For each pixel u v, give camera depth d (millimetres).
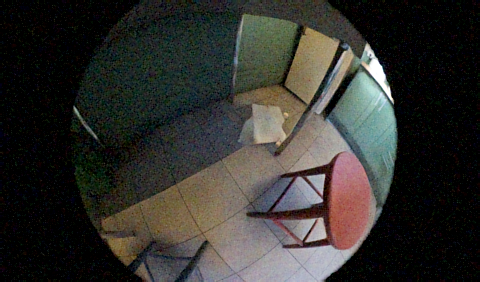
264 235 439
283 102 1055
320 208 177
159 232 376
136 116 557
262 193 571
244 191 572
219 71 729
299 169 667
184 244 371
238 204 530
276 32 638
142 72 405
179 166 607
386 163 312
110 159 521
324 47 551
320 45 571
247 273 299
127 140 605
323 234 400
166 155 632
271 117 747
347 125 766
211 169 622
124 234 224
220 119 833
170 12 195
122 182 467
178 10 199
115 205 363
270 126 732
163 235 372
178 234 397
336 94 1056
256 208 523
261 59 832
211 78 739
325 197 164
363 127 582
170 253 318
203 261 329
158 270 218
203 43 498
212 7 238
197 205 504
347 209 131
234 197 549
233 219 484
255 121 767
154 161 597
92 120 285
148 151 626
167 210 458
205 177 593
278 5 123
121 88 365
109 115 388
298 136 825
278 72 1098
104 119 367
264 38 656
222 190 564
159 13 156
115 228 269
